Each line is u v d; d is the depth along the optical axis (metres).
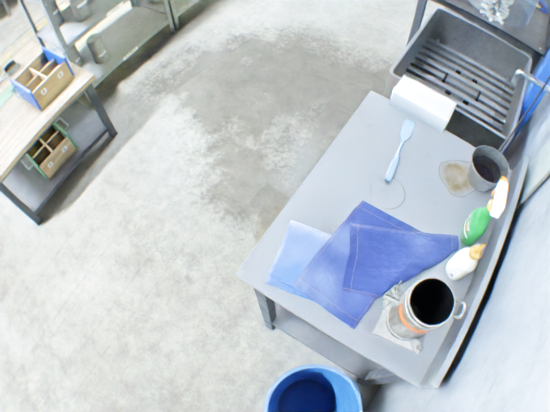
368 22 2.606
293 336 1.495
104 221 1.915
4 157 1.515
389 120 1.211
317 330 1.505
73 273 1.784
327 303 0.950
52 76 1.582
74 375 1.550
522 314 0.660
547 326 0.527
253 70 2.367
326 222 1.056
